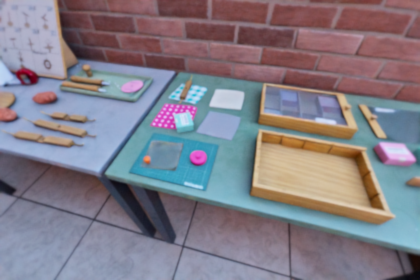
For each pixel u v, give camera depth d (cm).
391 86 72.8
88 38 90.7
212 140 59.0
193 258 103.4
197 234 111.9
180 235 111.4
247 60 79.5
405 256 104.1
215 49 79.5
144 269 99.7
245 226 115.1
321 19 63.5
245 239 110.1
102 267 100.3
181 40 80.7
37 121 62.5
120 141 58.6
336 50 68.7
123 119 65.7
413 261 98.9
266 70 80.7
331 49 68.9
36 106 70.8
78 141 58.6
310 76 77.8
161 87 79.9
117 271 99.1
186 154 54.8
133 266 100.6
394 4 56.3
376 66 69.4
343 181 48.6
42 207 122.6
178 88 79.0
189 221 117.0
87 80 79.1
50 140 56.6
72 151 55.8
